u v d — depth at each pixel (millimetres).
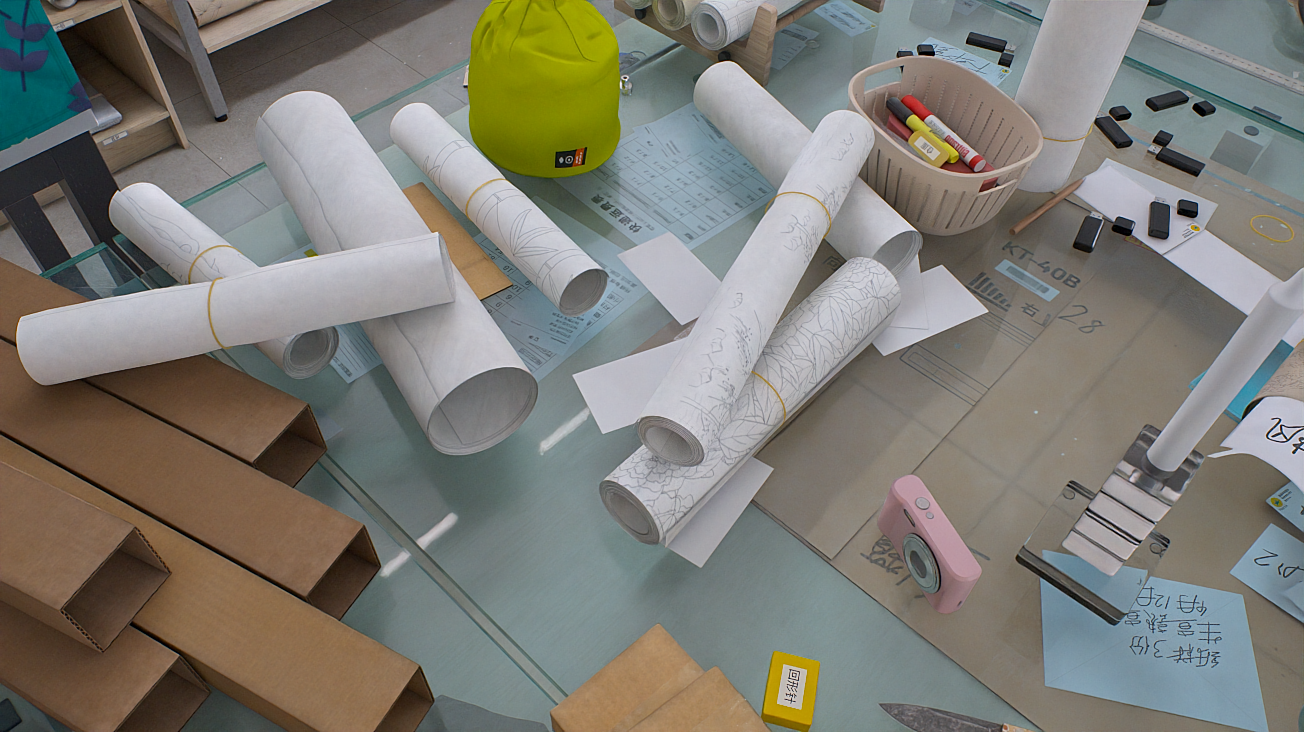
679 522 773
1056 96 1009
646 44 1388
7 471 668
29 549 630
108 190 1152
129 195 973
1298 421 803
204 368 819
